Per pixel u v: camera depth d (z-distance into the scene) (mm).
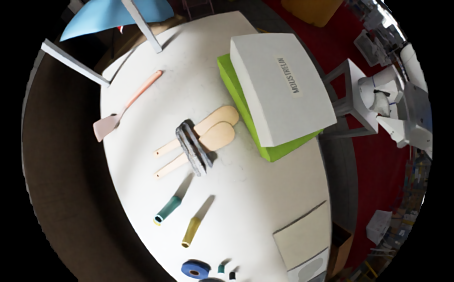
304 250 336
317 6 855
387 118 65
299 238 344
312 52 1229
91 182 551
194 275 311
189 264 322
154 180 373
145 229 355
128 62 412
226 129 372
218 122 379
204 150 370
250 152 381
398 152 1107
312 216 352
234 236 357
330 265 473
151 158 378
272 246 351
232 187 372
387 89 62
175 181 373
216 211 366
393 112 204
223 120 380
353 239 982
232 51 255
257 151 381
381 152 1116
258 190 371
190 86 398
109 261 290
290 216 362
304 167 377
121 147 381
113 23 233
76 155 473
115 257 368
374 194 1053
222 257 347
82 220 308
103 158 774
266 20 1272
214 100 394
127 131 386
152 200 366
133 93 398
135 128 387
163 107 392
